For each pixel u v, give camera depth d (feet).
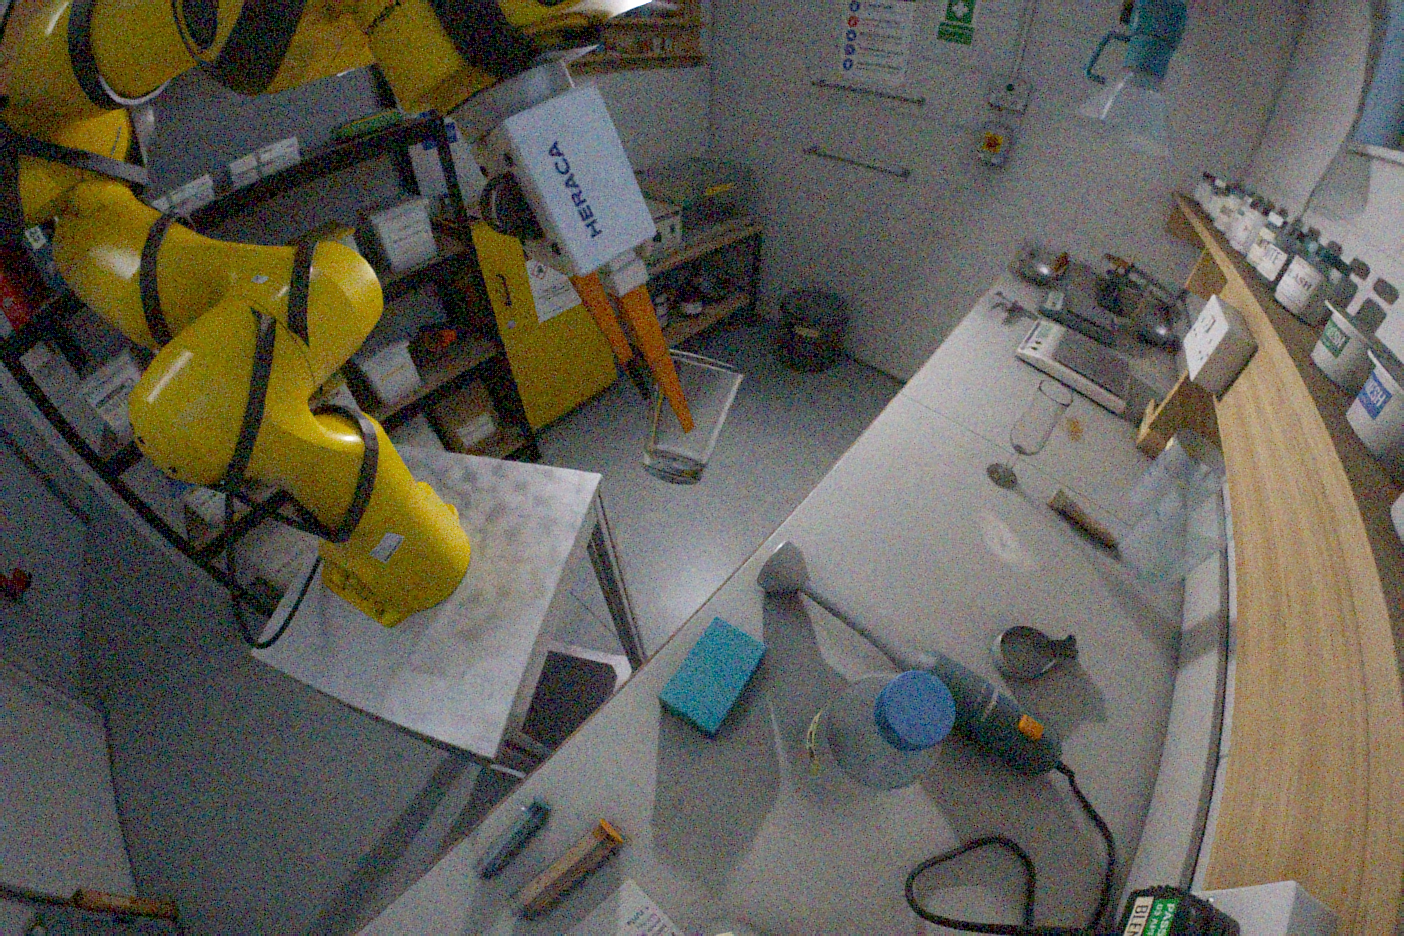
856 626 1.634
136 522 3.242
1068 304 3.574
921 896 1.131
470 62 0.397
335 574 1.536
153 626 4.183
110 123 0.557
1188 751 1.184
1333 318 0.819
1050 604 1.802
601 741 1.470
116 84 0.380
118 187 0.675
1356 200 1.028
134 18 0.313
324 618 1.607
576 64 4.684
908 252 6.191
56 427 1.703
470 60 0.394
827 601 1.692
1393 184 0.706
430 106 0.523
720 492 6.006
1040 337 3.132
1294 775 0.402
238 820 3.010
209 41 0.306
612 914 1.112
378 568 1.460
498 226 0.603
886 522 2.093
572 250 0.576
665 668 1.649
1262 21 1.656
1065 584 1.865
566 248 0.573
